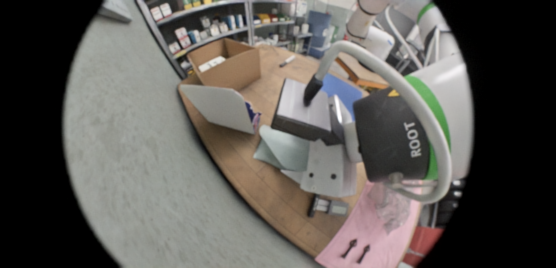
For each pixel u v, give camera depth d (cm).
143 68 13.7
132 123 6.3
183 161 12.7
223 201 13.7
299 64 42.9
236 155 22.7
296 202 17.4
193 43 71.6
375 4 11.4
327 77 37.6
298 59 45.7
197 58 36.2
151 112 11.3
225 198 15.1
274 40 150.5
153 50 28.7
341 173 7.8
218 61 26.6
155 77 19.6
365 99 7.4
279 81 35.8
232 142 24.4
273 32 166.6
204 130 26.1
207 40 76.7
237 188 19.1
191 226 5.4
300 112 6.5
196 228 5.6
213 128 26.4
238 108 16.8
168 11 35.2
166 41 67.6
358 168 19.8
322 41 193.2
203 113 23.4
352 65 45.3
